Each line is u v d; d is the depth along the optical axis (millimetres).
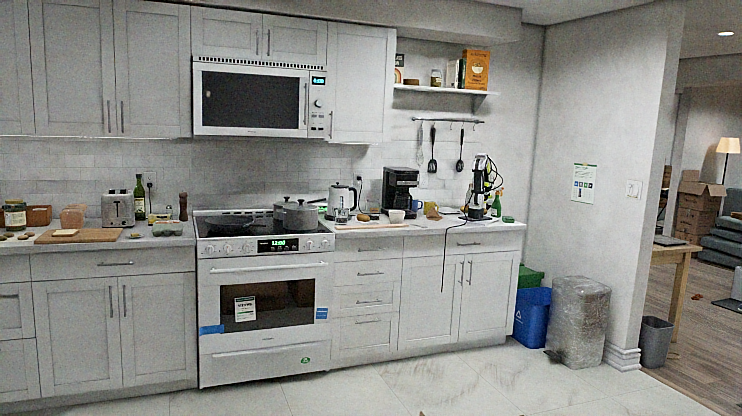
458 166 3755
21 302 2384
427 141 3686
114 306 2542
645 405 2868
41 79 2480
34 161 2805
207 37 2733
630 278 3208
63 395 2592
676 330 3728
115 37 2566
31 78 2464
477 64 3560
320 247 2849
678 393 3013
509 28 3343
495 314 3456
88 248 2419
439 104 3675
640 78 3105
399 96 3550
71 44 2507
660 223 8649
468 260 3284
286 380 2980
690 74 5118
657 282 5240
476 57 3547
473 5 3217
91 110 2592
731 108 6584
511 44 3807
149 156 3020
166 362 2696
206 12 2701
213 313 2691
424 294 3216
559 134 3781
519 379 3112
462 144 3739
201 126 2734
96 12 2522
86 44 2531
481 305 3399
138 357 2637
